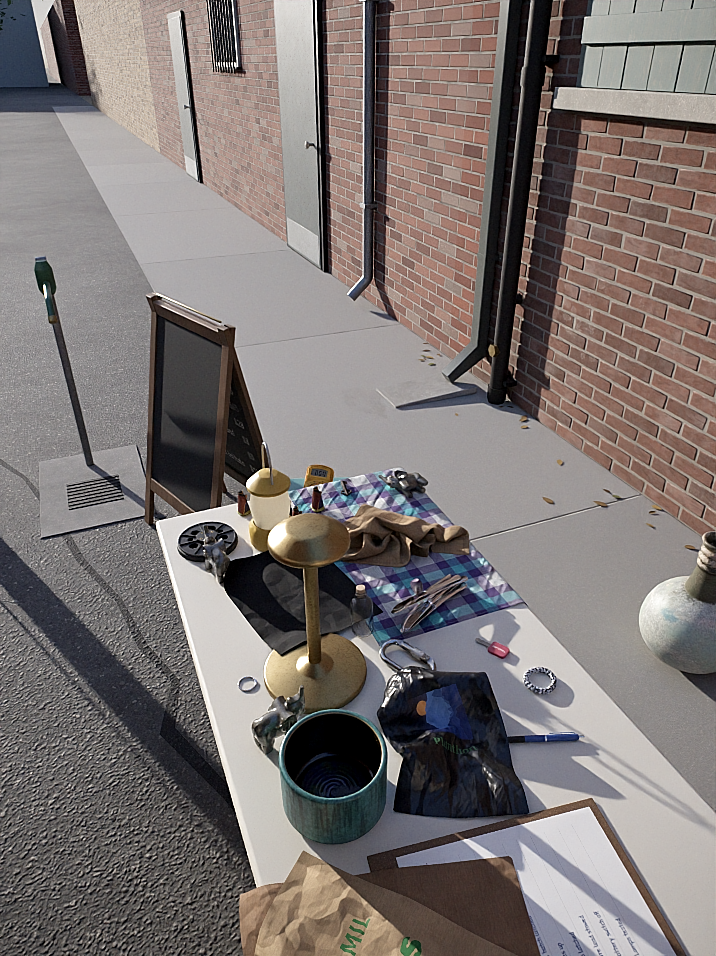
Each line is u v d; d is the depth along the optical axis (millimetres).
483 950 769
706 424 2553
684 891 832
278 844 882
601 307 2939
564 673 1127
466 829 899
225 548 1326
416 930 780
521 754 996
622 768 976
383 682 1111
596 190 2829
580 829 894
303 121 5667
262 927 800
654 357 2719
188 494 2481
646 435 2847
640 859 865
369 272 5043
